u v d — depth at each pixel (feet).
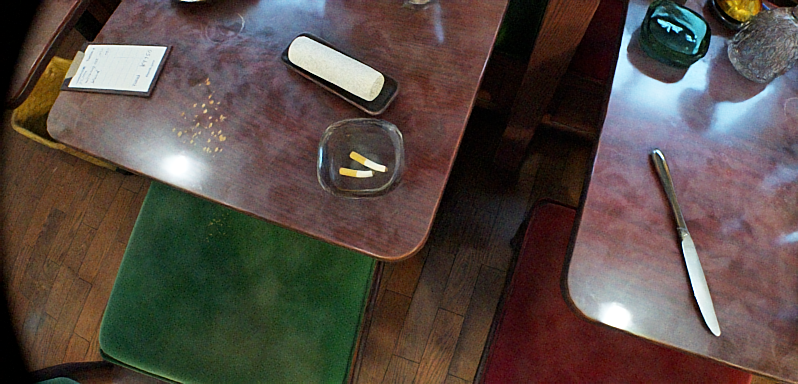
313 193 1.525
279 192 1.523
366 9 1.808
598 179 1.572
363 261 2.317
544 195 3.776
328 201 1.516
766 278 1.461
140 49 1.708
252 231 2.250
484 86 3.421
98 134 1.584
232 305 2.109
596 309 1.415
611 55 2.665
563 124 3.539
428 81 1.693
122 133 1.588
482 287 3.495
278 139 1.592
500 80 3.270
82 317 3.288
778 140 1.658
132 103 1.634
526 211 3.722
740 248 1.497
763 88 1.744
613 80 1.723
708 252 1.490
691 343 1.382
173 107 1.630
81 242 3.507
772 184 1.589
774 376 1.345
